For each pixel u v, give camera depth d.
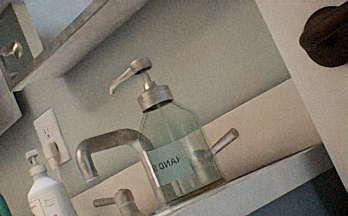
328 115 0.593
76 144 1.164
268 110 0.798
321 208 0.618
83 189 1.176
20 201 1.361
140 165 1.007
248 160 0.839
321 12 0.568
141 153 0.883
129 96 1.025
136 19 0.976
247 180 0.541
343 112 0.580
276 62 0.799
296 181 0.594
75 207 1.171
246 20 0.821
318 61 0.581
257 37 0.813
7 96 1.246
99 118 1.096
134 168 1.020
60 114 1.183
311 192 0.618
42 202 1.018
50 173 1.250
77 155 0.799
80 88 1.120
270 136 0.804
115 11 0.925
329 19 0.501
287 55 0.613
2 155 1.380
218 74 0.875
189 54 0.908
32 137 1.273
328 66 0.577
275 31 0.618
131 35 0.992
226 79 0.866
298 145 0.775
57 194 1.029
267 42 0.804
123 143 0.862
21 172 1.334
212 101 0.893
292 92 0.767
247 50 0.829
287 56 0.613
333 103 0.586
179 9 0.905
